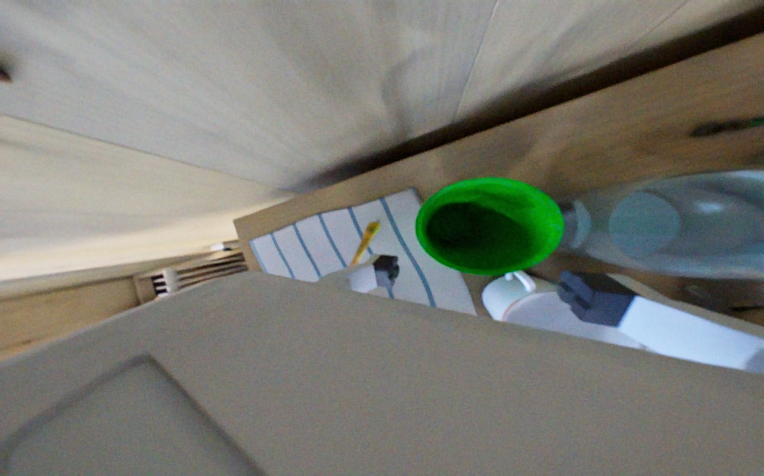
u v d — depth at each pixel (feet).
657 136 0.521
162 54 0.335
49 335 3.538
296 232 0.902
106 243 1.417
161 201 0.926
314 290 0.186
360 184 0.795
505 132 0.629
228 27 0.319
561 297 0.226
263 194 1.173
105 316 4.188
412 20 0.378
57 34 0.280
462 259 0.437
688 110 0.501
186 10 0.287
